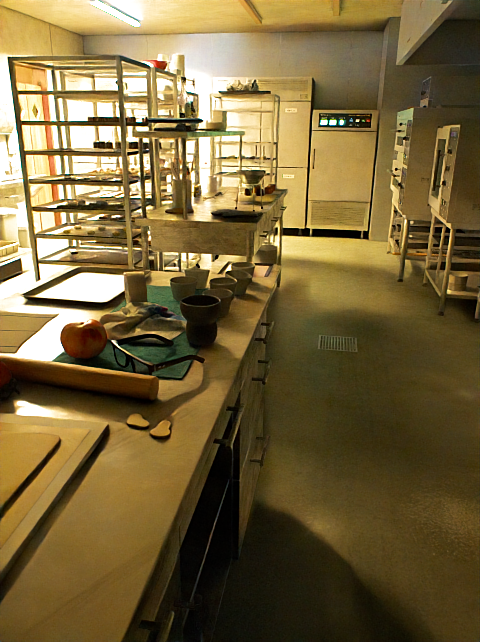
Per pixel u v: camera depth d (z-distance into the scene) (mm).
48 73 6512
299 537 1824
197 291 1604
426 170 4544
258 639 1458
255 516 1920
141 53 7237
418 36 3923
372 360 3235
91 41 7298
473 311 4137
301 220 6828
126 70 3210
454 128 3730
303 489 2067
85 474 759
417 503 1997
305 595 1597
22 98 6117
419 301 4365
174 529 676
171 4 5403
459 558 1742
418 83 6055
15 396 976
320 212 6784
